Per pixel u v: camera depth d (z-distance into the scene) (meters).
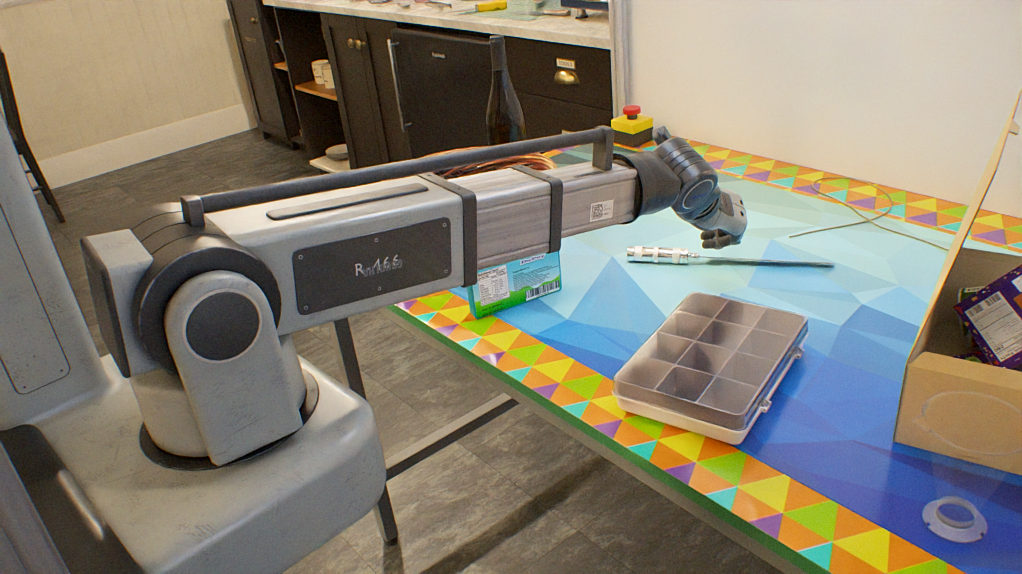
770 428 0.913
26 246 0.690
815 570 0.745
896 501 0.795
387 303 0.737
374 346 2.639
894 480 0.821
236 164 4.517
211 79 4.893
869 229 1.322
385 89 3.168
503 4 2.665
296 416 0.669
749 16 1.560
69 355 0.743
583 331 1.138
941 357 0.805
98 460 0.685
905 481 0.818
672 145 0.963
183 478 0.653
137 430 0.719
